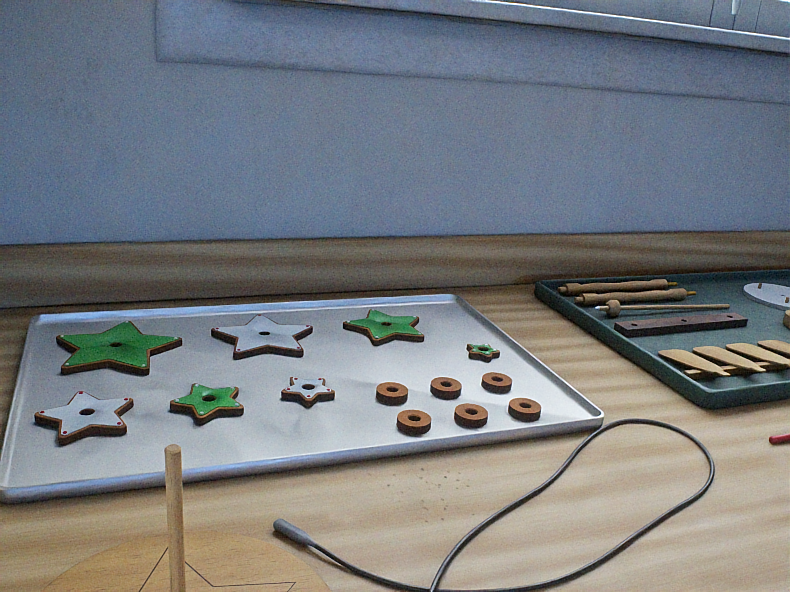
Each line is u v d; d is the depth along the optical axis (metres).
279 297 0.926
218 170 0.878
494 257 1.022
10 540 0.464
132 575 0.429
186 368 0.710
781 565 0.502
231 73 0.845
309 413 0.647
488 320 0.870
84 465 0.544
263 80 0.860
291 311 0.873
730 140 1.133
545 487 0.574
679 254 1.139
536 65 0.967
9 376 0.671
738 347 0.861
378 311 0.874
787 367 0.823
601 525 0.533
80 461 0.548
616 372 0.792
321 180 0.927
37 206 0.821
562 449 0.631
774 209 1.216
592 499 0.563
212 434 0.601
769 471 0.621
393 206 0.973
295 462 0.564
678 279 1.091
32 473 0.528
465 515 0.532
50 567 0.445
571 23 0.939
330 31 0.861
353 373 0.730
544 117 1.006
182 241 0.878
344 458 0.579
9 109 0.777
